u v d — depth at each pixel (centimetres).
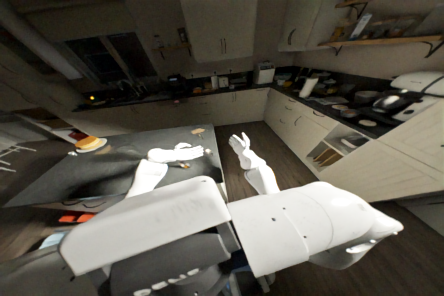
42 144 294.6
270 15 163.9
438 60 82.8
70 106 203.8
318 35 136.1
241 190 146.3
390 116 87.5
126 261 9.4
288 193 16.8
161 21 158.9
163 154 47.7
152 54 187.2
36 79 169.8
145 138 106.4
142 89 229.5
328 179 125.6
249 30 153.3
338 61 143.3
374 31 101.4
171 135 105.8
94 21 152.5
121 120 230.7
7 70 151.1
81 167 84.5
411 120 64.6
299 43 150.5
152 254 9.5
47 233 130.8
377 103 90.8
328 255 19.2
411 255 91.0
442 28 79.1
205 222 9.4
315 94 145.6
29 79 163.0
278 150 193.4
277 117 199.5
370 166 87.1
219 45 163.1
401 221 107.4
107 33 162.0
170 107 217.0
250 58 204.5
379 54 109.4
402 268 86.6
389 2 97.8
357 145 108.6
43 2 137.8
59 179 77.5
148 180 42.2
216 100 214.0
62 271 11.6
